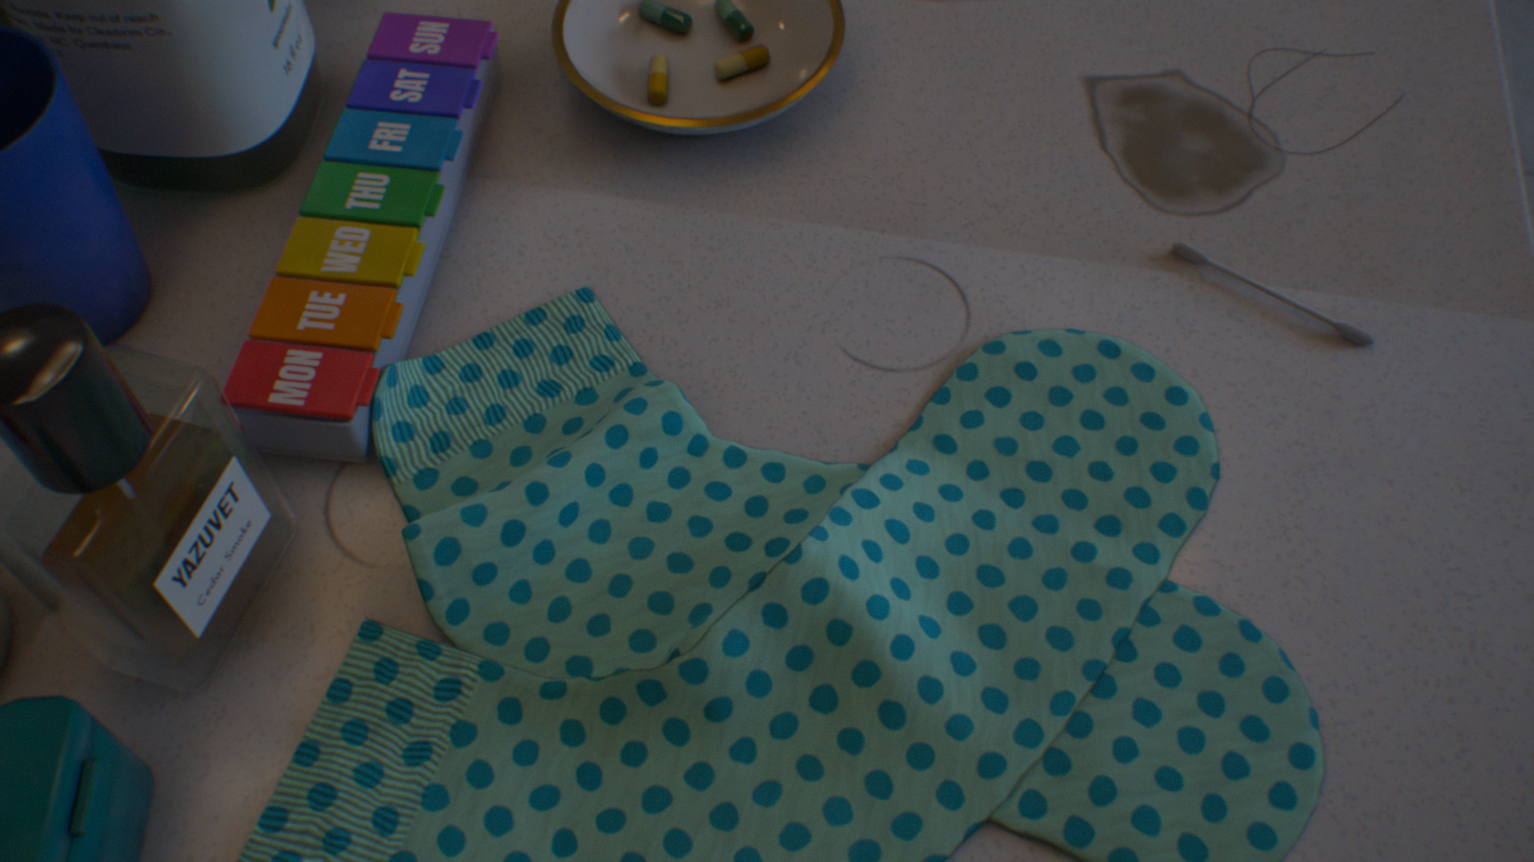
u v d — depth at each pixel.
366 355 0.425
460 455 0.431
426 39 0.505
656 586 0.406
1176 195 0.496
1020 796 0.371
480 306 0.468
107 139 0.472
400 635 0.395
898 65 0.535
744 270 0.477
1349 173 0.502
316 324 0.432
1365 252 0.481
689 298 0.470
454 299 0.470
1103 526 0.417
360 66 0.535
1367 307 0.468
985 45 0.541
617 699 0.379
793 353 0.457
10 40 0.412
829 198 0.496
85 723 0.336
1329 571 0.412
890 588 0.392
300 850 0.363
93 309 0.443
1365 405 0.445
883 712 0.379
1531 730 0.384
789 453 0.435
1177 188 0.498
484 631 0.398
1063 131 0.514
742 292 0.472
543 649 0.395
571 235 0.486
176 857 0.365
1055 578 0.405
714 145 0.511
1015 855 0.365
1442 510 0.423
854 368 0.454
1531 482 0.429
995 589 0.402
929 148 0.510
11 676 0.393
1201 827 0.366
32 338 0.310
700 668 0.373
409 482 0.426
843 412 0.444
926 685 0.382
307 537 0.418
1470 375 0.452
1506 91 0.527
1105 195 0.496
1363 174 0.502
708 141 0.512
